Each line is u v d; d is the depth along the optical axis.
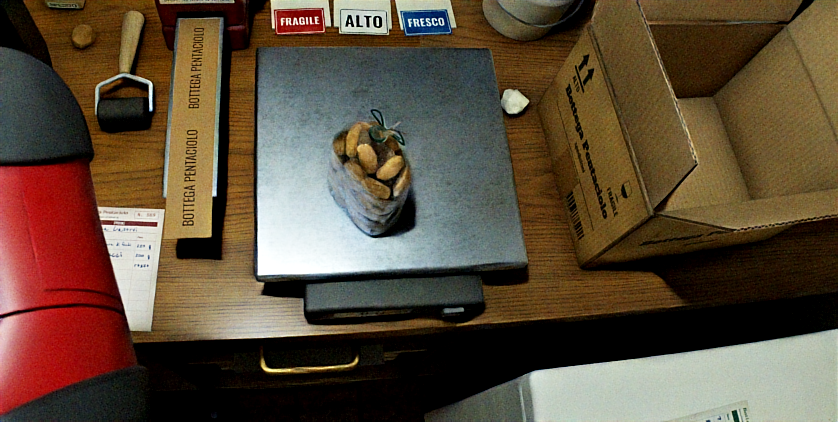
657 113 0.583
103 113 0.747
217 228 0.750
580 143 0.766
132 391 0.226
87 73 0.804
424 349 1.178
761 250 0.855
